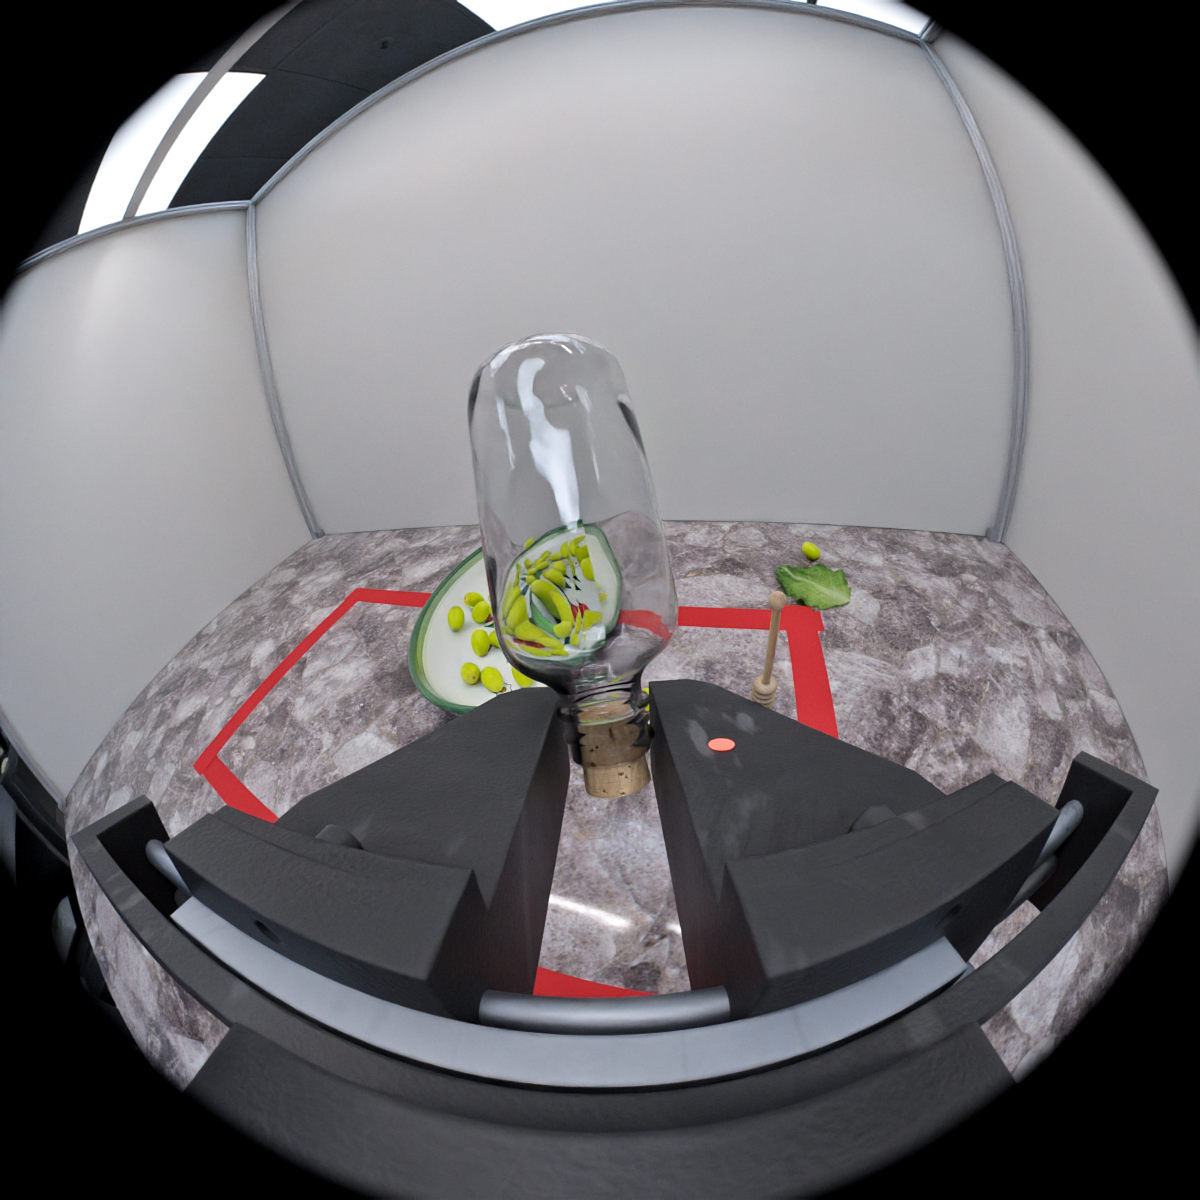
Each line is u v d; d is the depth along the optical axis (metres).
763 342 0.442
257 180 0.680
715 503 0.592
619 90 0.242
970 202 0.169
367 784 0.050
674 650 0.383
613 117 0.281
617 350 0.505
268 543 0.751
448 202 0.405
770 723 0.066
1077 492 0.222
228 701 0.379
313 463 0.772
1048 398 0.243
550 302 0.485
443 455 0.674
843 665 0.322
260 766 0.291
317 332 0.581
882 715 0.265
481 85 0.244
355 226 0.438
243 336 0.556
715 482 0.574
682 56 0.171
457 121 0.299
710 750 0.060
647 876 0.205
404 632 0.471
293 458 0.780
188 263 0.312
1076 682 0.186
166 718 0.343
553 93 0.257
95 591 0.301
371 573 0.635
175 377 0.416
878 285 0.335
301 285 0.521
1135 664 0.106
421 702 0.364
